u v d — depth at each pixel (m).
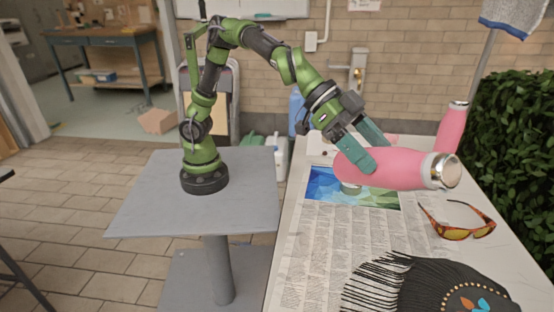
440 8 1.753
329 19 1.881
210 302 1.374
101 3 3.650
